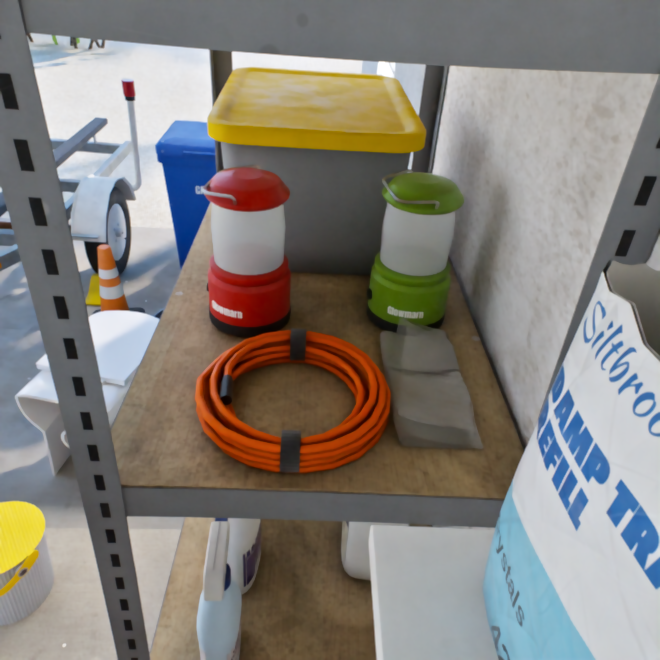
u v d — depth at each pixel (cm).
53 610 187.5
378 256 79.5
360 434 58.7
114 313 249.5
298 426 63.8
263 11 34.3
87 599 190.7
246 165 82.3
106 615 186.8
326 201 85.7
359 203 86.0
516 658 32.4
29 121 37.4
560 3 34.3
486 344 79.8
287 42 35.1
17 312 321.8
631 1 34.3
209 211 110.7
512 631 32.7
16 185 39.6
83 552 204.2
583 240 53.2
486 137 85.0
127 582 63.4
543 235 62.2
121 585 63.6
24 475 230.3
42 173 39.1
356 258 91.4
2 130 37.7
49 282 43.6
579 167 54.9
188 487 56.4
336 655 86.3
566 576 27.2
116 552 60.7
